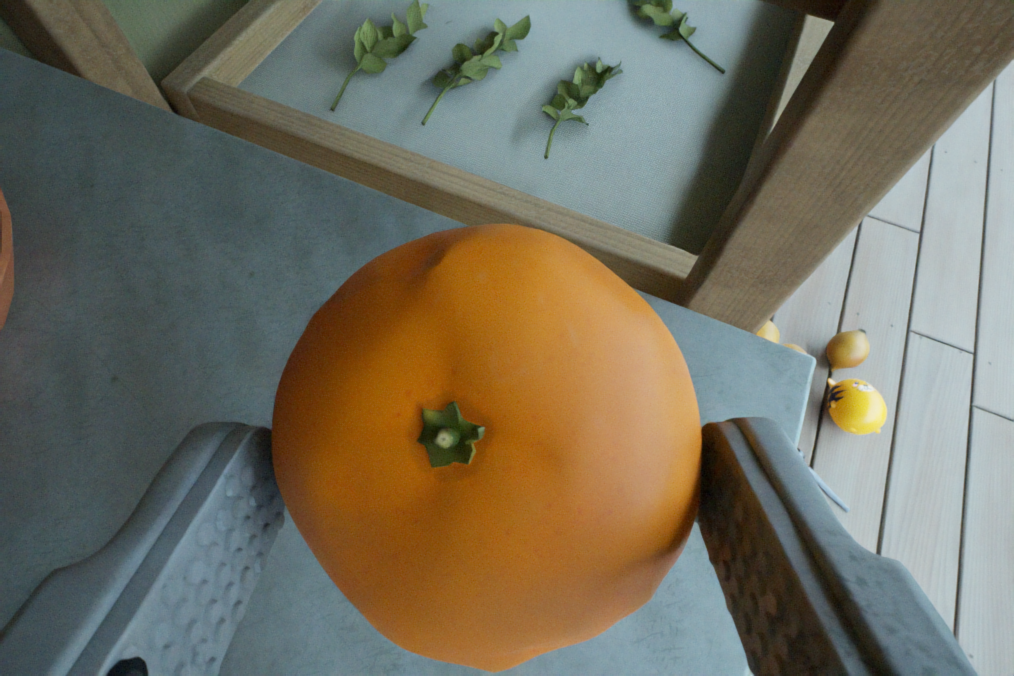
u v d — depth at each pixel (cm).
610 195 39.8
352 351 7.6
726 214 25.8
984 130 152.0
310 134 37.6
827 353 116.6
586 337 7.3
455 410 7.3
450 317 7.2
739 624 7.8
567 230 34.9
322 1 48.2
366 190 22.3
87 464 17.1
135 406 18.0
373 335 7.5
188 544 6.9
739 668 15.3
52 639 5.7
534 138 42.0
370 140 37.6
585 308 7.5
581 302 7.5
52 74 24.5
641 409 7.3
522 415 7.1
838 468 108.3
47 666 5.4
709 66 46.4
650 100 44.3
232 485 7.9
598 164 41.0
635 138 42.4
